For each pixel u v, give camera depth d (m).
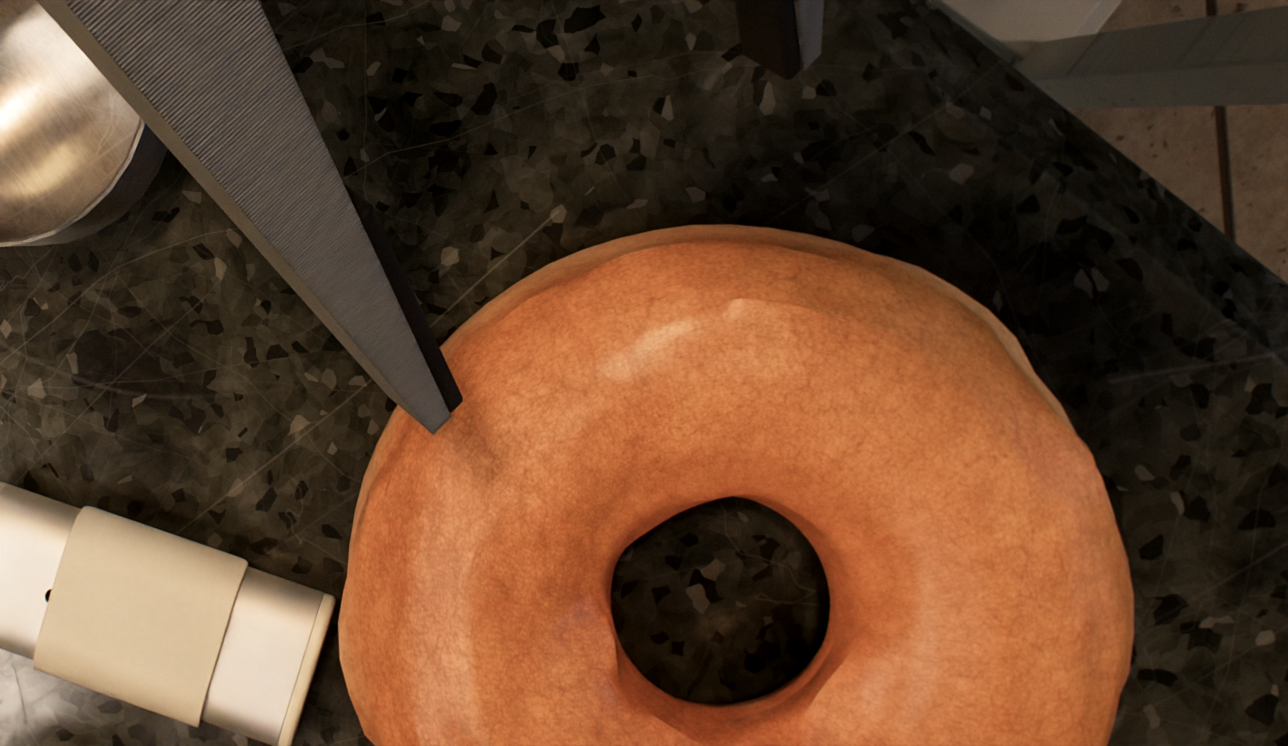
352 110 0.261
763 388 0.219
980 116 0.249
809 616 0.256
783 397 0.219
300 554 0.267
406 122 0.260
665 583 0.259
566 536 0.226
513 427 0.225
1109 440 0.248
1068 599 0.217
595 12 0.255
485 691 0.227
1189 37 0.729
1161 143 1.098
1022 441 0.218
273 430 0.266
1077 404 0.248
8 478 0.273
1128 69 0.777
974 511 0.216
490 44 0.258
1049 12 0.962
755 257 0.225
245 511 0.267
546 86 0.257
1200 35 0.718
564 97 0.257
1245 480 0.246
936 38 0.255
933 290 0.227
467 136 0.259
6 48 0.266
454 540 0.227
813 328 0.219
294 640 0.255
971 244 0.249
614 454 0.223
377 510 0.235
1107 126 1.102
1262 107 1.088
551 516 0.224
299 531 0.266
